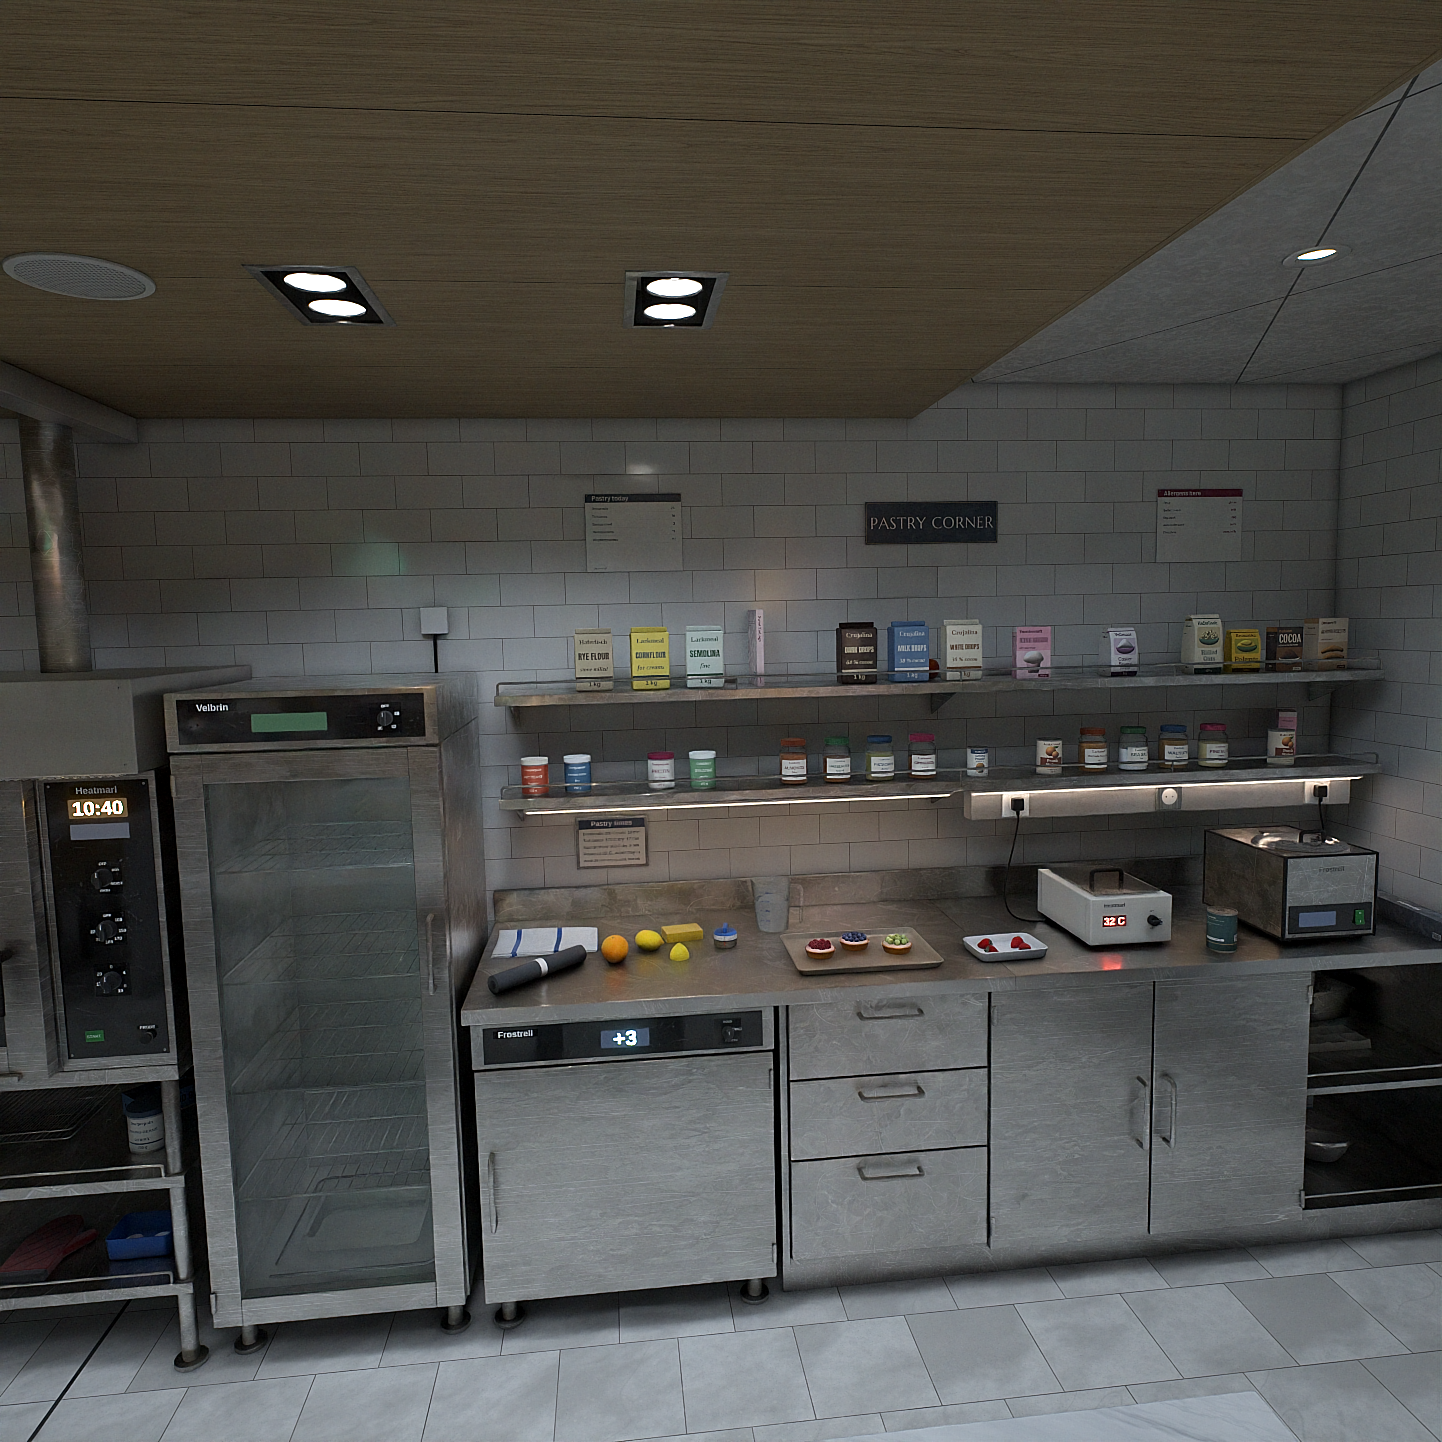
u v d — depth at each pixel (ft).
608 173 4.478
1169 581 10.627
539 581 9.898
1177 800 9.966
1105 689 10.664
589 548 9.907
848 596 10.258
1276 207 5.900
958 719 10.515
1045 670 9.847
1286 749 10.158
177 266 5.494
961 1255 8.882
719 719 10.232
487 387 8.437
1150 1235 9.072
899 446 10.167
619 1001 7.942
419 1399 7.607
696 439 9.935
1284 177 5.492
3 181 4.422
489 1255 8.032
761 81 3.742
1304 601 10.820
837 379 8.433
